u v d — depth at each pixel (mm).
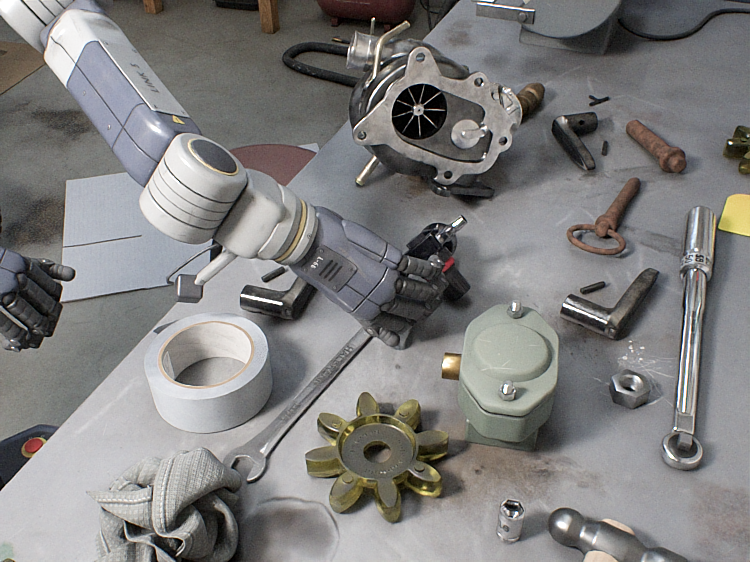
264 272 850
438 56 869
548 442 668
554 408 697
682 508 617
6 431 1842
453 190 906
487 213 927
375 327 732
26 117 3026
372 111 848
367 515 616
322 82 3212
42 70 3346
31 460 663
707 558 583
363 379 727
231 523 580
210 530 583
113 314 2149
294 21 3708
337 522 612
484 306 802
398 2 3460
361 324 736
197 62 3380
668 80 1182
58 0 717
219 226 637
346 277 671
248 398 676
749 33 1309
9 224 2483
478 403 617
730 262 849
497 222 913
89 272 2279
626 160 1011
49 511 624
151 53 3459
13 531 611
